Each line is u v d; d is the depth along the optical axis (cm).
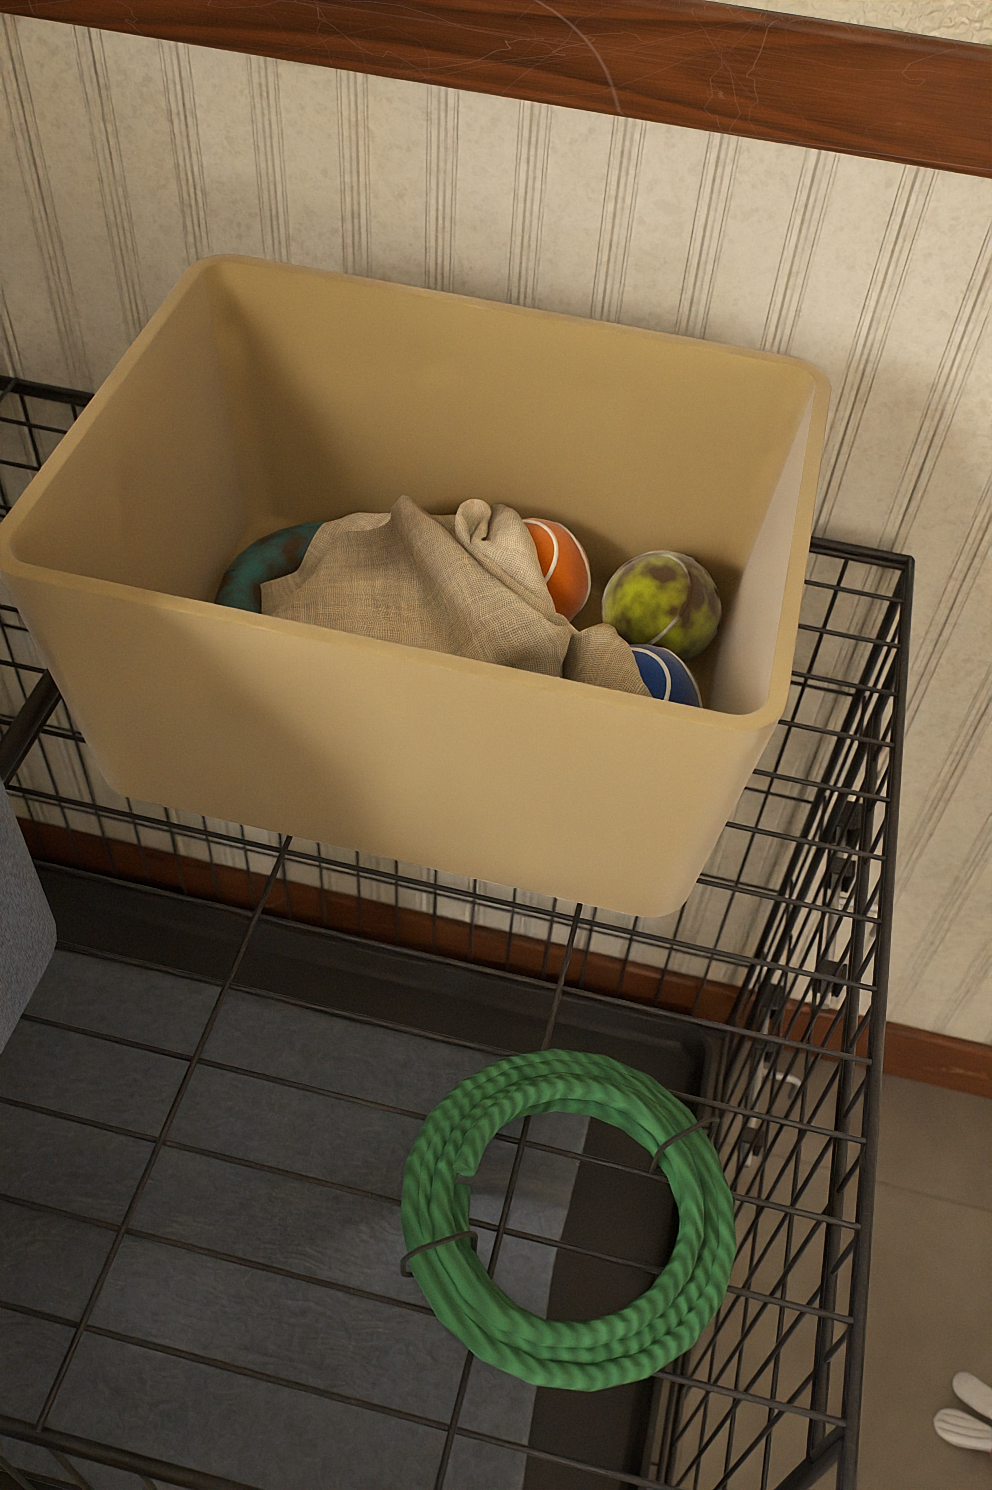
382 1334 114.3
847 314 75.9
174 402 70.0
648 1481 51.0
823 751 103.2
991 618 89.7
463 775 59.7
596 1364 51.7
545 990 133.3
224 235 81.5
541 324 69.8
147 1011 132.0
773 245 73.9
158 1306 113.4
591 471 75.3
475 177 75.0
